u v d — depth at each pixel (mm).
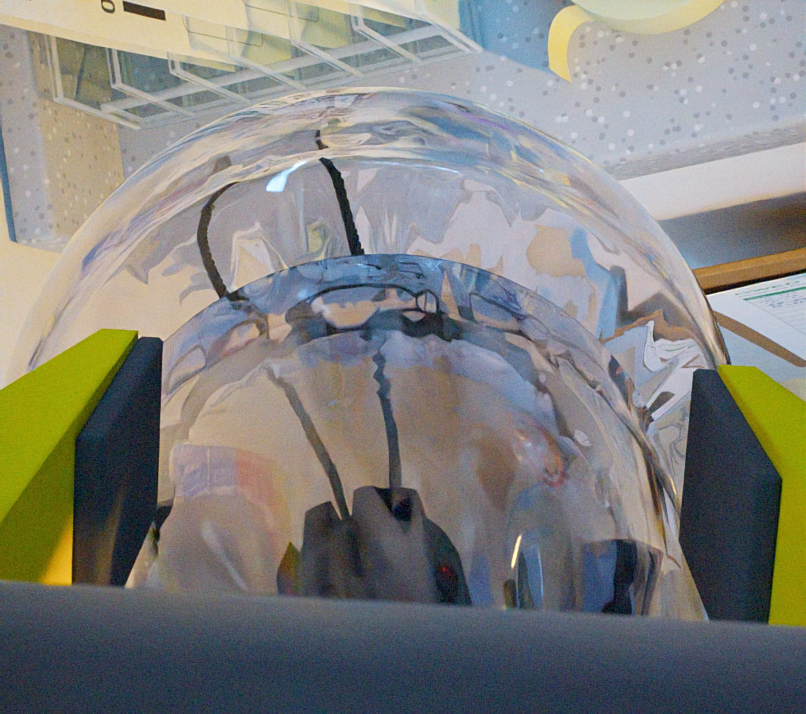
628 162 578
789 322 811
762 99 564
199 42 569
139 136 621
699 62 570
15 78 578
